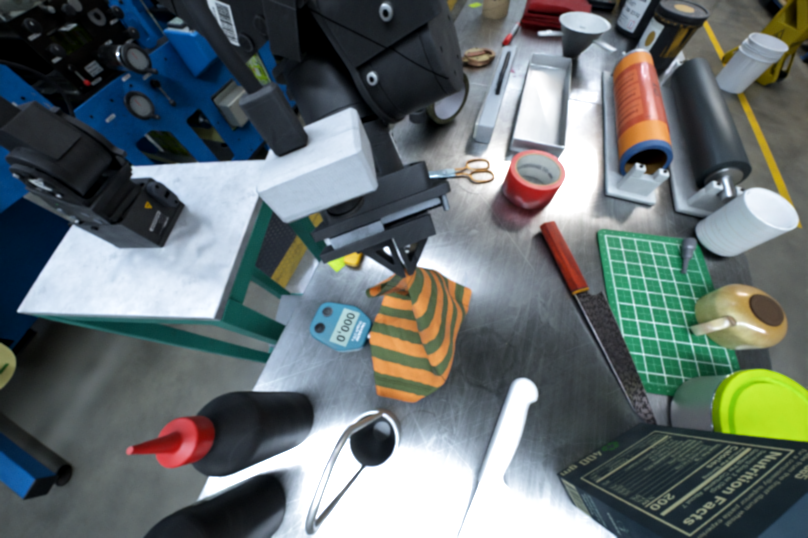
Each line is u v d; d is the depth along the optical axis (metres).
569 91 0.562
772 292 1.290
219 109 1.382
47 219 1.162
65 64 0.840
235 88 1.416
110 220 0.337
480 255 0.421
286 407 0.271
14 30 0.708
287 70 0.147
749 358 0.336
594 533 0.267
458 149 0.531
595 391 0.329
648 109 0.444
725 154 0.393
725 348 0.341
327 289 0.405
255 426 0.216
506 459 0.285
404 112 0.153
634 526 0.179
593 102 0.590
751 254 1.392
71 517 0.970
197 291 0.366
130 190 0.356
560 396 0.328
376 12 0.106
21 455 0.985
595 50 0.697
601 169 0.496
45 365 1.253
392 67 0.125
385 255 0.229
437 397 0.333
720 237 0.380
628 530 0.189
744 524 0.134
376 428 0.317
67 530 0.951
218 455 0.195
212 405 0.217
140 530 0.955
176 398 1.172
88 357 1.267
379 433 0.314
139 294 0.367
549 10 0.732
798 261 1.363
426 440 0.313
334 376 0.349
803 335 1.186
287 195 0.078
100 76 0.940
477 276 0.406
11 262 1.079
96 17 0.867
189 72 1.189
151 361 1.250
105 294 0.370
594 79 0.633
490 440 0.310
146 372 1.227
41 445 1.089
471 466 0.300
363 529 0.277
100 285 0.377
